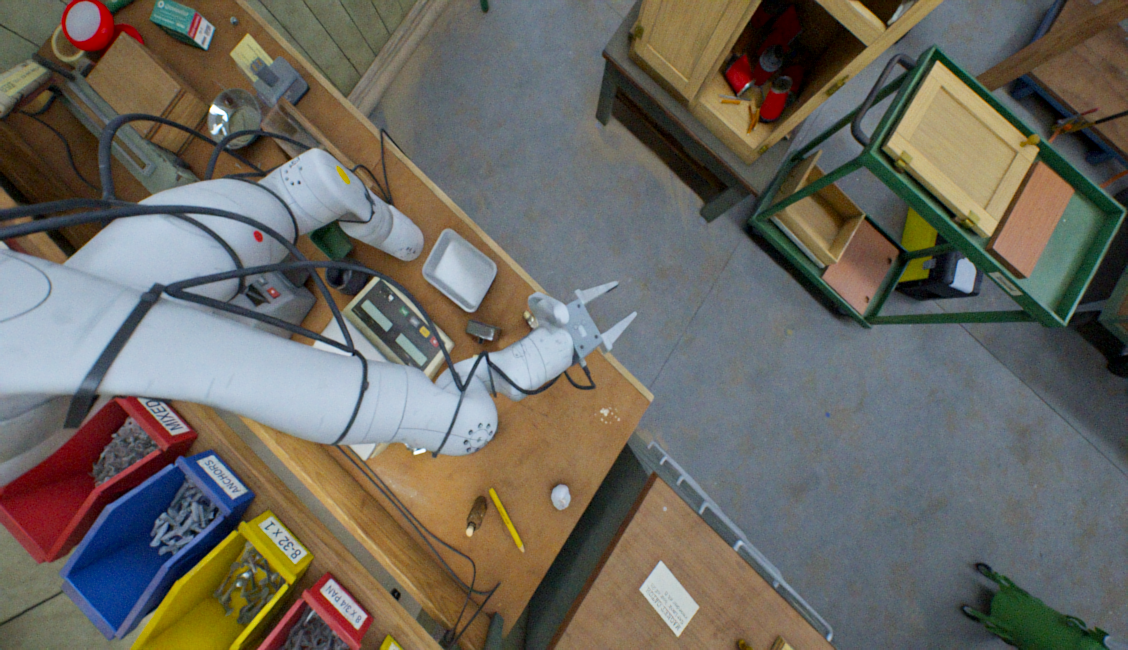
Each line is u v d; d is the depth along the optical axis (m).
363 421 0.241
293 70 0.737
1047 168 0.959
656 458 1.244
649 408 1.623
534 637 0.721
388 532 0.678
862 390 1.638
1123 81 1.641
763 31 1.225
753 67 1.215
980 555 1.592
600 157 1.703
